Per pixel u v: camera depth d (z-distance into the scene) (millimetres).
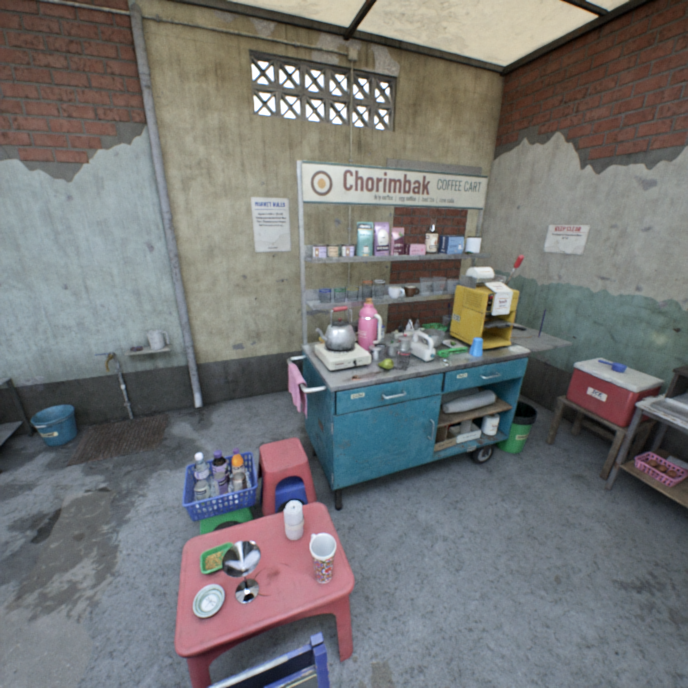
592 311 2406
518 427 2198
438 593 1408
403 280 3209
